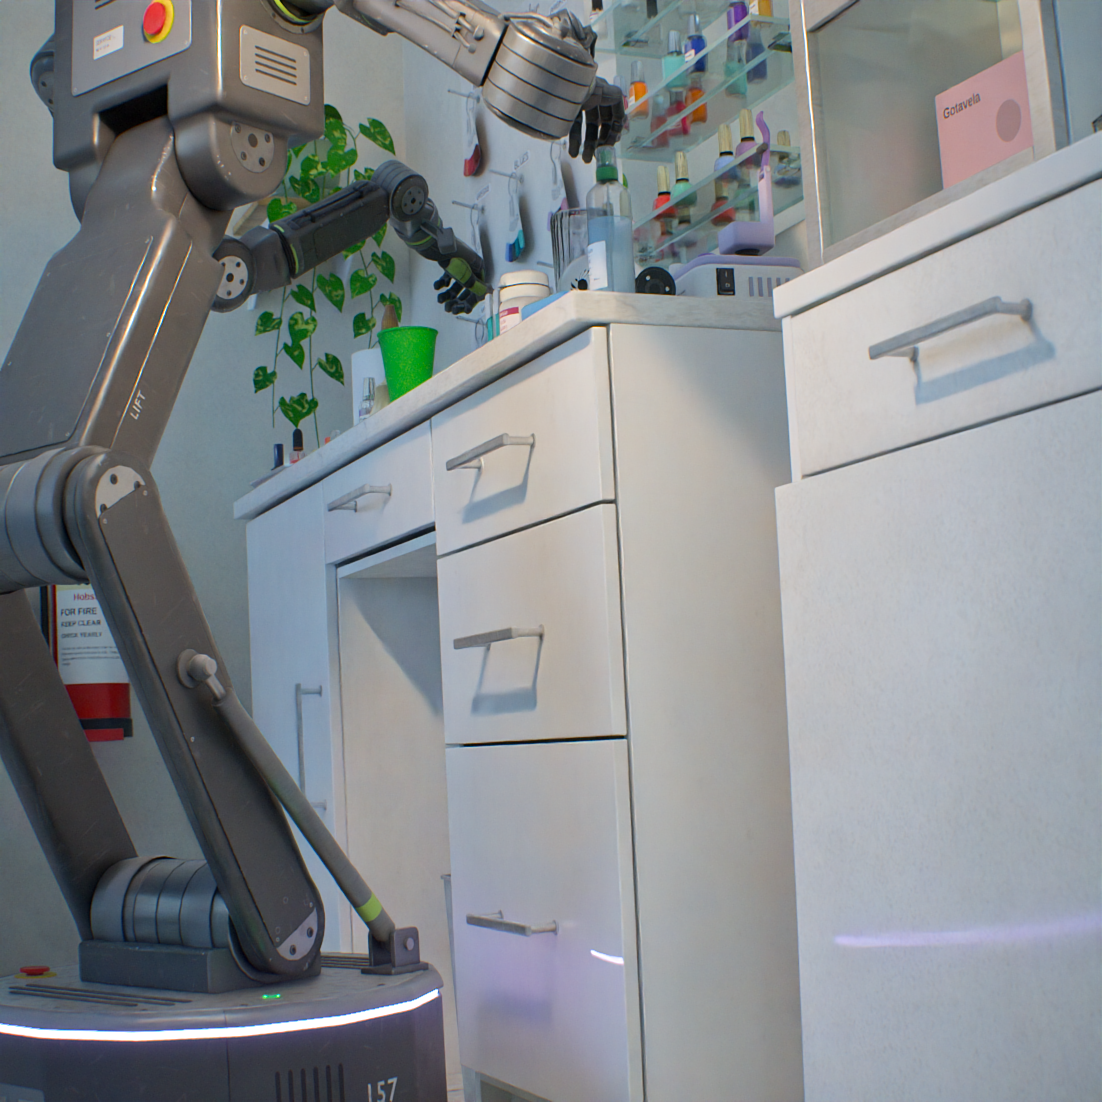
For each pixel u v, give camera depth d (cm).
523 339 192.6
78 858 188.6
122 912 185.4
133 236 182.1
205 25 183.2
